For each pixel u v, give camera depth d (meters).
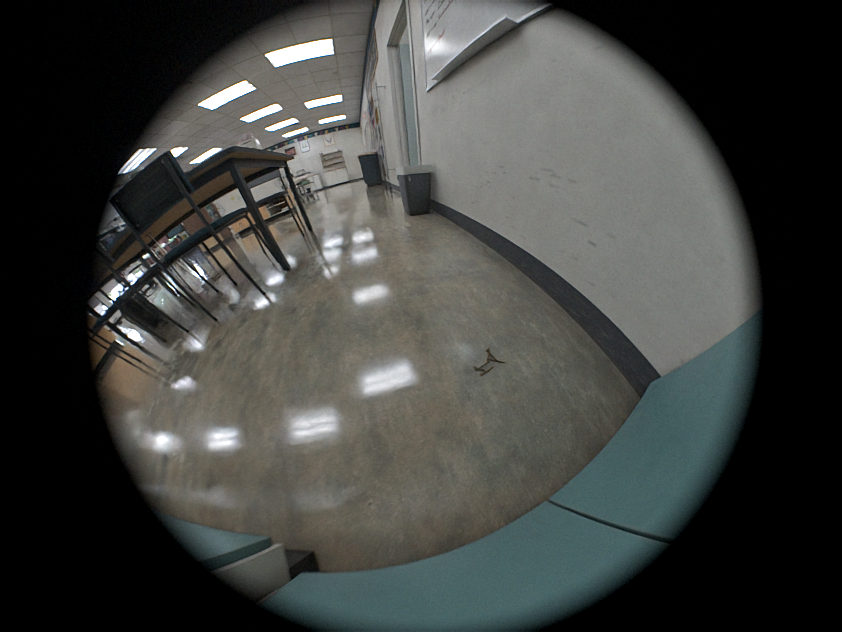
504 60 0.253
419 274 0.742
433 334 0.524
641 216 0.220
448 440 0.325
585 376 0.379
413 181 1.138
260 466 0.254
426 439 0.329
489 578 0.066
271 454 0.281
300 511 0.203
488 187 0.720
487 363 0.446
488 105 0.448
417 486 0.262
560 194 0.412
